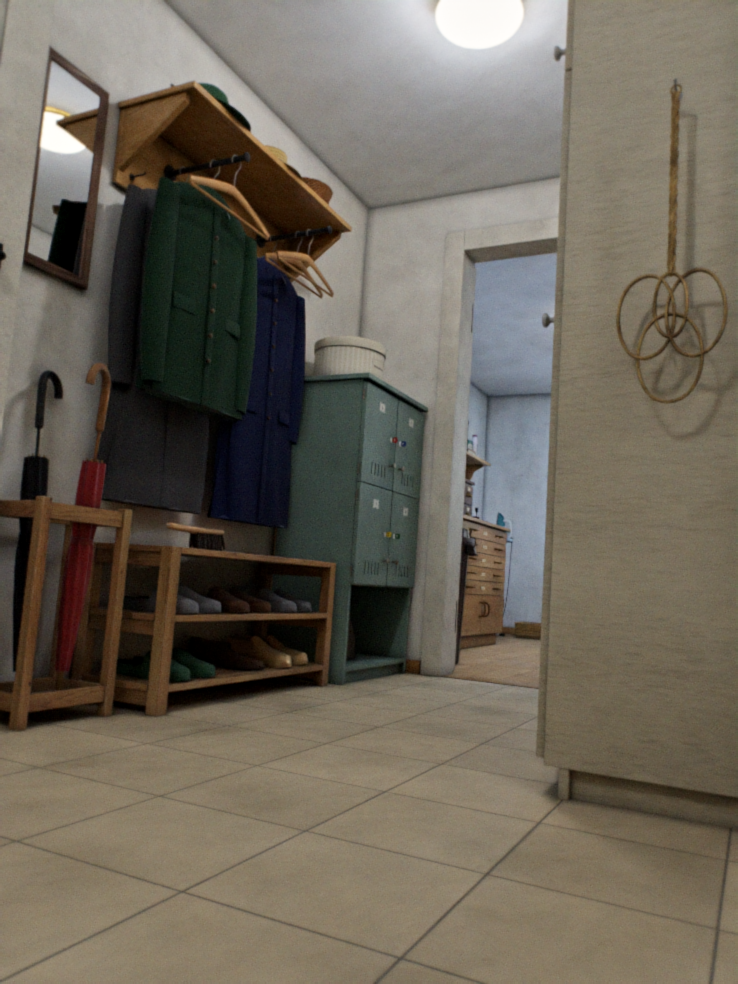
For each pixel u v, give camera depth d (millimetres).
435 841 1238
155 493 2407
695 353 1542
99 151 2333
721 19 1607
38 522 1867
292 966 811
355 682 3087
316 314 3516
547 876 1118
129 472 2323
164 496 2442
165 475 2446
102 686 2053
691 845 1307
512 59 2775
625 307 1615
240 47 2810
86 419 2323
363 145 3389
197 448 2606
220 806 1344
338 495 3092
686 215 1585
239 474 2806
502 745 2037
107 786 1417
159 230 2257
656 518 1533
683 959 888
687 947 919
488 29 2503
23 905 910
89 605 2265
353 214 3824
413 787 1556
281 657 2711
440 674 3471
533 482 7339
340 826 1280
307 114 3190
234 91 2957
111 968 782
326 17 2630
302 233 2982
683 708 1467
